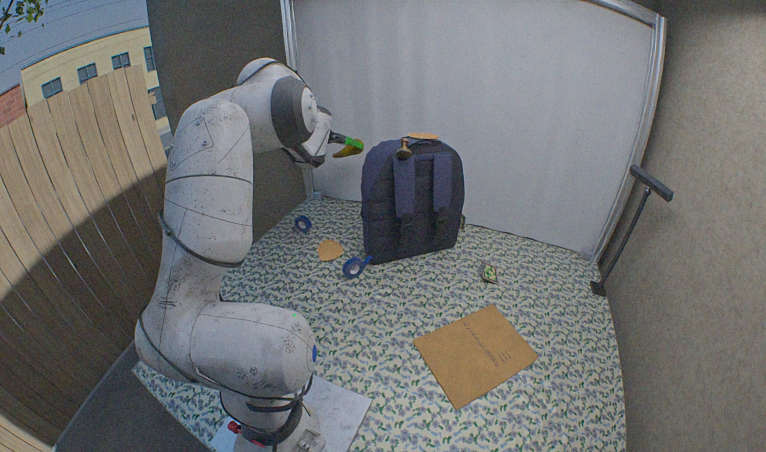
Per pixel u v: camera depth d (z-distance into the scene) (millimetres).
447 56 725
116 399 1266
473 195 1009
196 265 251
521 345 648
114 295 1441
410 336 707
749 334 144
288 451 416
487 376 595
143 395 1331
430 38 701
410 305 787
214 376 250
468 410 540
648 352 488
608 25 402
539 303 755
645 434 372
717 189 266
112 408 1208
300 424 441
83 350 1195
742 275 187
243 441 412
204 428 510
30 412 689
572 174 774
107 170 1211
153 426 1182
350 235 1063
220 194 253
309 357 280
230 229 265
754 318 138
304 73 953
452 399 561
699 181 334
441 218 810
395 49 770
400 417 544
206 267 261
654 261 546
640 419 418
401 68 809
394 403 570
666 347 414
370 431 523
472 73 727
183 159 234
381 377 622
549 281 821
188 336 253
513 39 596
